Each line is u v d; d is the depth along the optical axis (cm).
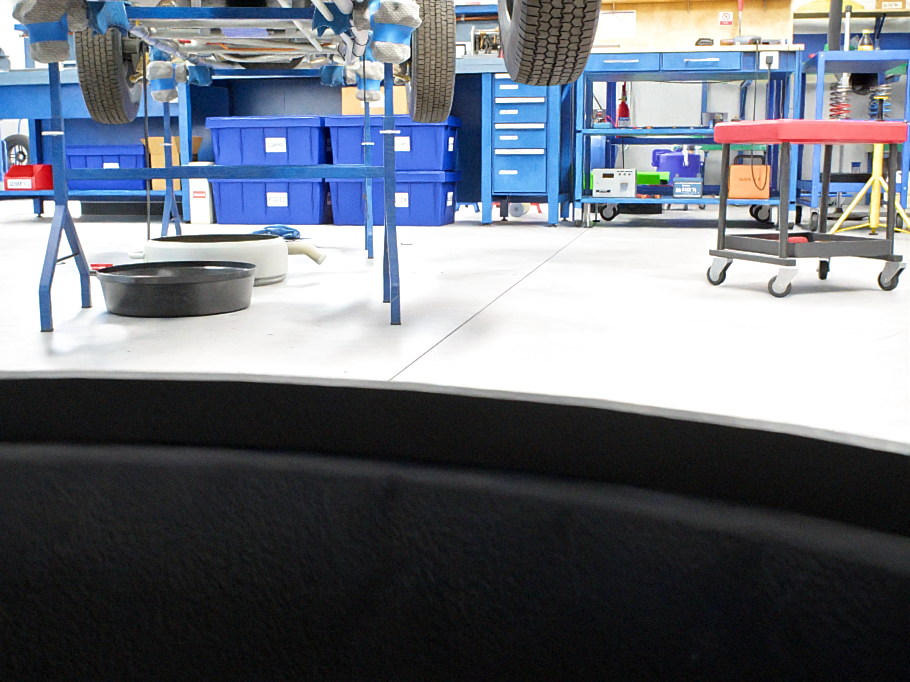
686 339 202.5
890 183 273.0
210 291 233.0
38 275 320.8
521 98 531.4
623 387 159.8
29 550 15.4
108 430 15.9
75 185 609.8
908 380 164.1
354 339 203.4
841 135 262.3
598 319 228.3
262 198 568.4
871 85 595.1
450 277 311.0
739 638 12.3
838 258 370.4
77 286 291.7
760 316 232.2
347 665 14.6
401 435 15.1
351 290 280.4
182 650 15.2
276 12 224.2
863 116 813.0
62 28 219.4
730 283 294.7
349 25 225.7
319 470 15.0
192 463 15.4
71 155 604.3
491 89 536.8
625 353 188.0
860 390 157.1
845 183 497.8
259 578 15.0
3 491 15.4
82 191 595.2
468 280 303.1
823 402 149.4
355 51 309.5
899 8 769.8
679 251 398.7
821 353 187.5
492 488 14.2
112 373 15.9
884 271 275.9
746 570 12.4
